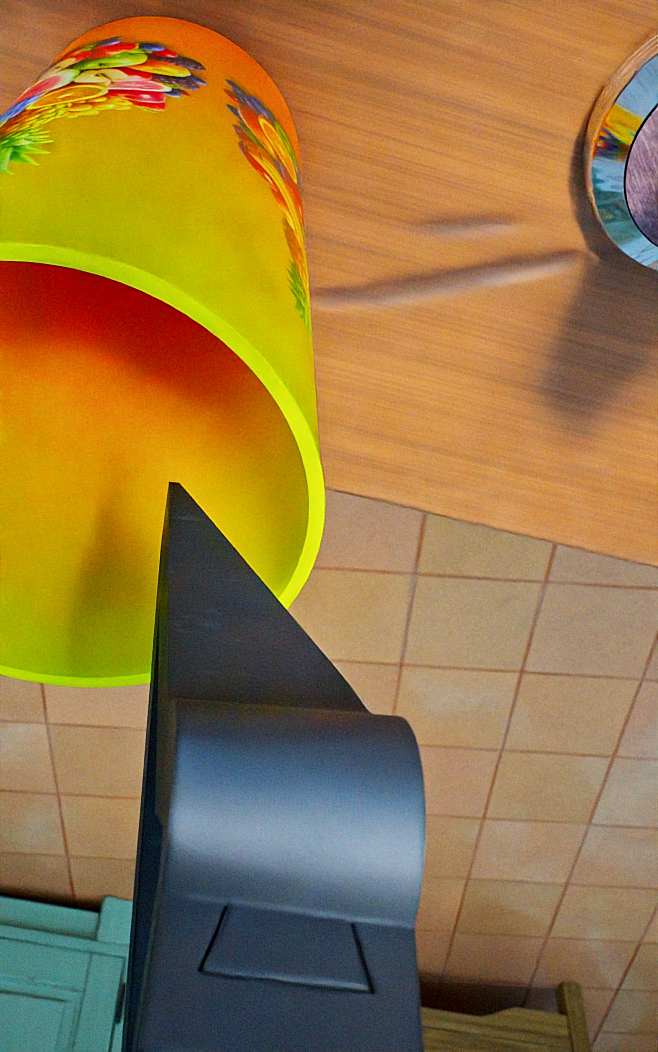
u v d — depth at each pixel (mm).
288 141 231
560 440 305
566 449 307
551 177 258
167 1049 70
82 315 255
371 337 286
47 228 141
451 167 257
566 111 248
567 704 1850
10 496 209
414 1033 75
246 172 188
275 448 203
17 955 2113
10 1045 1992
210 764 81
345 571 1668
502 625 1734
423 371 292
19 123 182
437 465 312
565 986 2428
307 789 82
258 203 183
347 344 287
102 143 169
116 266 137
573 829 2076
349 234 268
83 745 1949
